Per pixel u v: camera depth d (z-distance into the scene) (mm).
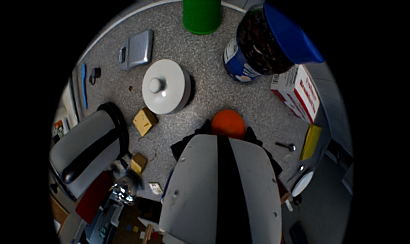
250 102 152
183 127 194
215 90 146
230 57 77
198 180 53
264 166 59
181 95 101
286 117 152
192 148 78
